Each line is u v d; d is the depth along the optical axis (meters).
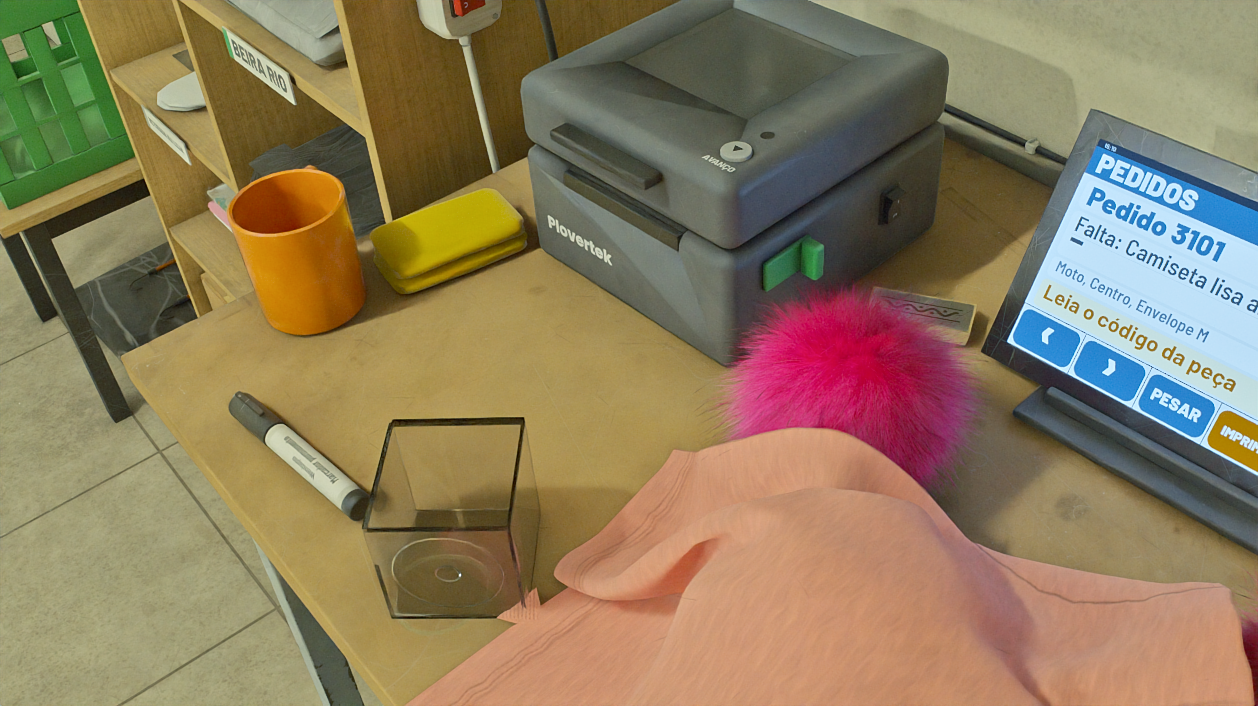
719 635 0.511
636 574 0.620
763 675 0.488
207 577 1.693
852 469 0.601
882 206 0.816
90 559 1.731
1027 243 0.877
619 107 0.763
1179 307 0.690
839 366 0.637
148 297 2.094
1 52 1.558
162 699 1.546
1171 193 0.691
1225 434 0.676
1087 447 0.713
